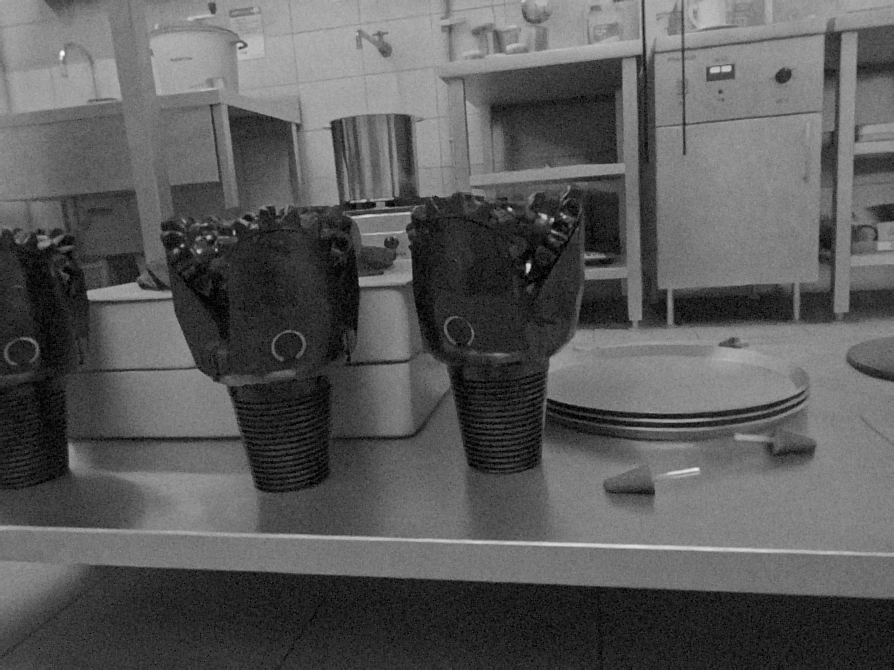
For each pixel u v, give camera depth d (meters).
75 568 0.873
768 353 0.895
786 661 0.604
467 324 0.504
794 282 2.028
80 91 3.117
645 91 1.018
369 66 2.832
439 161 2.848
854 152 1.933
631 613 0.691
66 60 3.102
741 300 2.592
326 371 0.532
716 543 0.422
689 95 1.969
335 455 0.631
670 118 1.991
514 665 0.626
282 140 2.968
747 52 1.919
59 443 0.625
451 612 0.716
